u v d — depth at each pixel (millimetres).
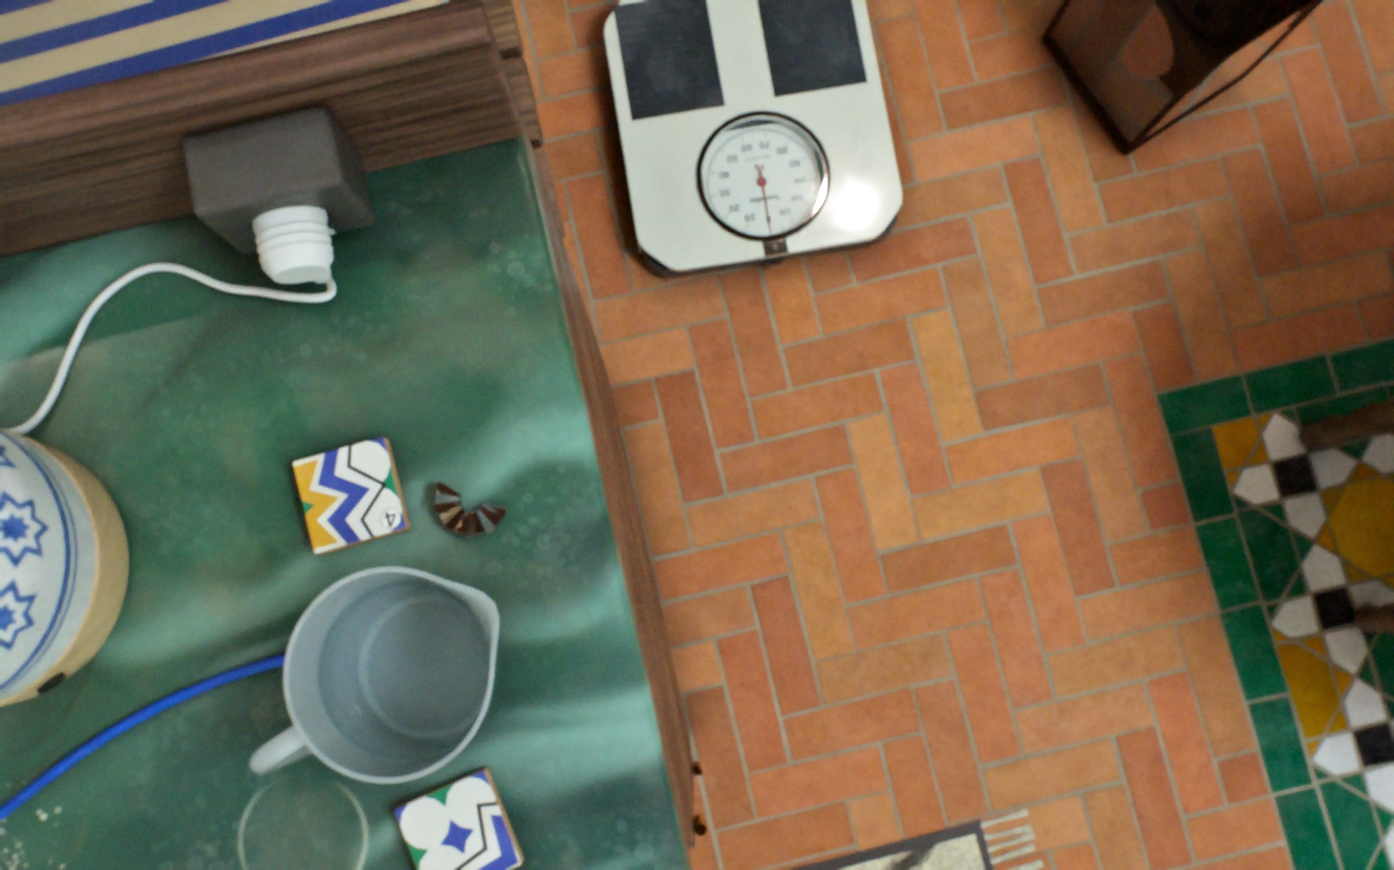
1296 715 1463
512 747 691
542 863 682
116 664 701
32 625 610
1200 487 1499
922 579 1491
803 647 1483
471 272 727
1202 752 1458
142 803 691
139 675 700
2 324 728
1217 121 1559
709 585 1495
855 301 1537
